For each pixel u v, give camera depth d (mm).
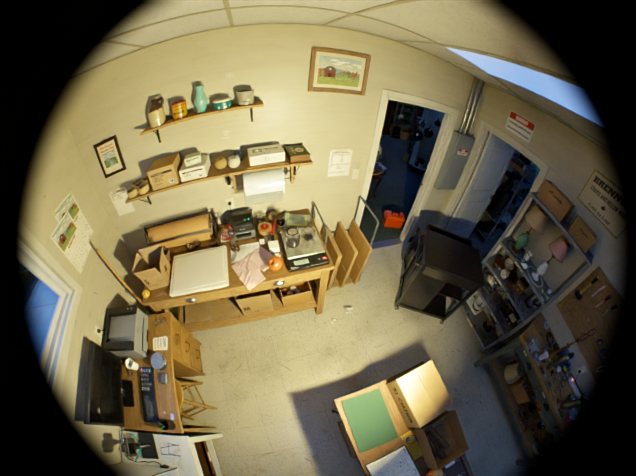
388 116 6448
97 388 599
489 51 503
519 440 1118
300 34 947
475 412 1549
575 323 987
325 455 1358
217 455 1195
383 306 2508
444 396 997
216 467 990
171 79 871
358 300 2544
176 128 1162
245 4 440
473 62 826
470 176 2369
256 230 1914
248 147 1518
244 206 1913
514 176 2675
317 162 1828
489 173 2357
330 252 2269
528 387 1377
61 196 662
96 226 1123
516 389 1411
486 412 1516
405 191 4316
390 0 370
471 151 2122
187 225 1609
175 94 971
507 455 1034
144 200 1434
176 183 1267
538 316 1429
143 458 589
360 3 453
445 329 2315
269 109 1345
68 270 727
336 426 1576
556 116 818
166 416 886
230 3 398
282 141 1579
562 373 944
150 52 638
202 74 953
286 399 1730
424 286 2050
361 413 1088
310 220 2055
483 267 2338
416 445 908
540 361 1093
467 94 1564
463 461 738
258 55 997
